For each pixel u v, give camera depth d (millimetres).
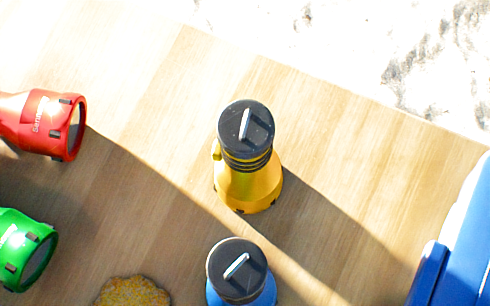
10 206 672
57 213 670
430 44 1494
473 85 1473
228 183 626
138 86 696
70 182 676
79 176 677
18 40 708
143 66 701
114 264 659
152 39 707
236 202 643
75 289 654
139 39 707
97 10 714
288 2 1519
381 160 677
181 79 697
